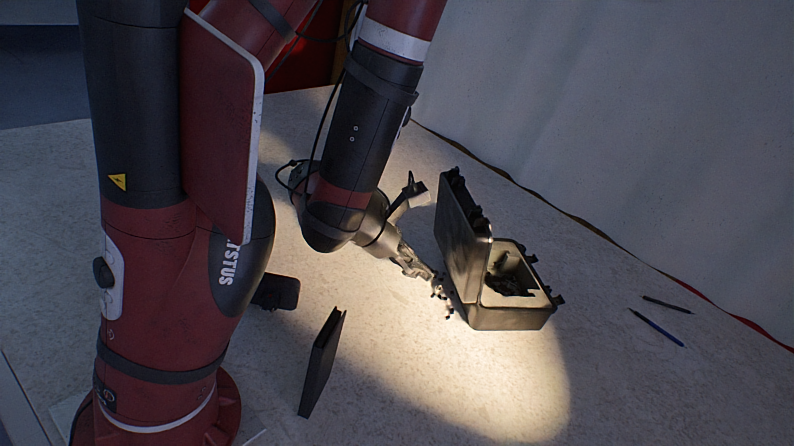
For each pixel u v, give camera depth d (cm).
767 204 114.0
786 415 99.9
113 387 55.0
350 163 64.1
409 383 84.1
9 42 323.3
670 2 114.4
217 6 60.9
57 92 288.0
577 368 96.4
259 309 89.3
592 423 86.6
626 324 111.0
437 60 161.1
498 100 151.7
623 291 121.0
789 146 107.8
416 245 115.9
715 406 97.1
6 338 73.6
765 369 110.0
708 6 110.4
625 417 89.5
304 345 85.2
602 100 130.8
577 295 115.3
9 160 105.9
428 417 79.7
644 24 119.5
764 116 108.3
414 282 105.2
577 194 142.7
